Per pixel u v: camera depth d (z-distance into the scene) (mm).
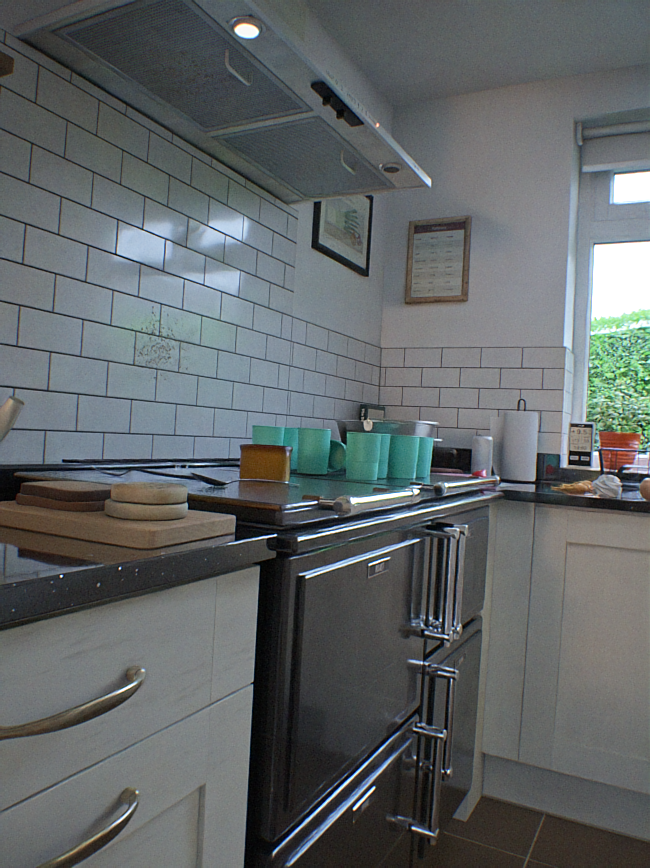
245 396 1909
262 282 1957
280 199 2027
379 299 2725
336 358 2393
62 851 570
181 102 1446
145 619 654
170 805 698
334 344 2374
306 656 897
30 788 539
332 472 1573
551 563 1835
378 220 2682
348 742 1030
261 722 871
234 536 781
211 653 751
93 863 613
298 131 1561
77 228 1354
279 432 1527
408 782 1287
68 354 1353
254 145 1652
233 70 1245
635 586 1740
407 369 2683
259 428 1519
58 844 566
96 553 629
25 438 1270
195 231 1681
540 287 2459
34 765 542
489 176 2561
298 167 1777
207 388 1755
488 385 2528
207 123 1543
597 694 1773
